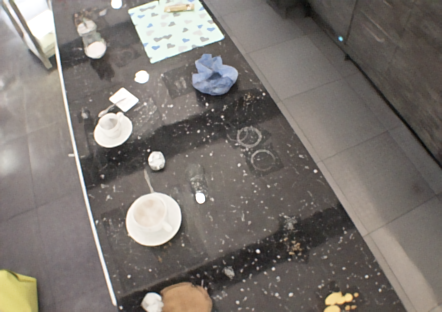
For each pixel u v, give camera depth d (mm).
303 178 939
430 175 1928
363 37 2097
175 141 1024
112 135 1011
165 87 1139
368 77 2325
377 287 773
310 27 2652
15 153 2180
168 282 813
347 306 756
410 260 1681
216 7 2845
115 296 799
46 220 1917
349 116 2182
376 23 1927
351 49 2271
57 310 1645
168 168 978
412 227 1774
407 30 1716
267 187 931
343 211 882
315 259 822
